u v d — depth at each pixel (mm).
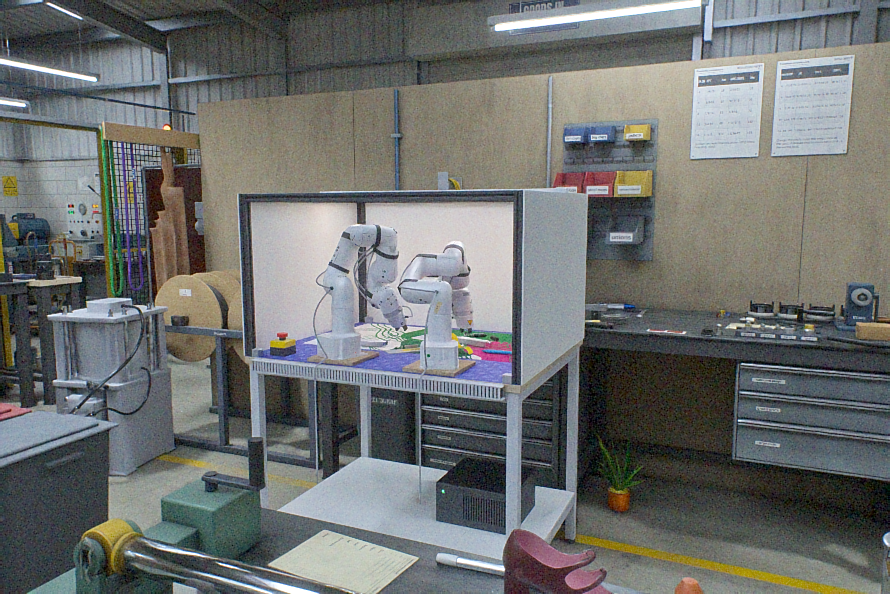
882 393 2583
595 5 3913
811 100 3168
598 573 1029
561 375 3130
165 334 4279
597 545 2951
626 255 3588
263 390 2591
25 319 4968
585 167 3622
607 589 1109
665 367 3578
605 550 2910
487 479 2666
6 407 2545
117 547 876
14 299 4929
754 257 3345
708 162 3379
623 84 3499
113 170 4141
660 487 3554
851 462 2652
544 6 6801
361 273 3257
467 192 2120
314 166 4320
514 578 1025
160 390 4001
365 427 3323
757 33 6447
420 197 2195
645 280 3568
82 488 2254
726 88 3304
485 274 3026
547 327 2349
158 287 4591
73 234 10239
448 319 2301
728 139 3326
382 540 1270
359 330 3067
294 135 4354
